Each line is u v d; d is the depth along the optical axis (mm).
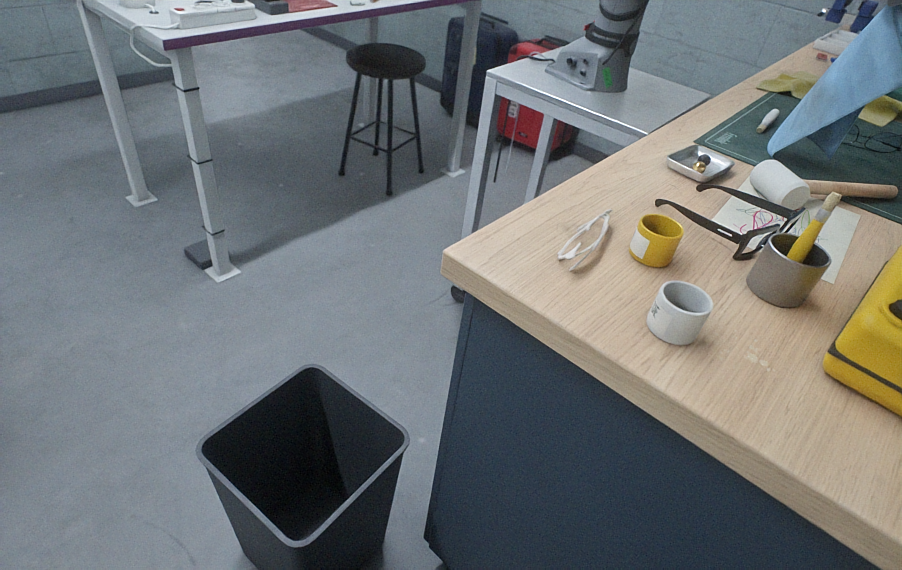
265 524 890
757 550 586
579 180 846
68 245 1973
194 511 1292
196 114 1566
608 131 1300
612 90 1413
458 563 1116
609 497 713
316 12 1668
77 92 2854
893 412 542
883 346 516
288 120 2936
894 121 1202
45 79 2730
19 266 1863
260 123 2874
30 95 2711
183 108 1553
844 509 457
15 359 1570
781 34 2139
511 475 849
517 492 857
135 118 2771
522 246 694
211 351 1668
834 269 728
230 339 1712
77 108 2787
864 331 524
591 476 720
